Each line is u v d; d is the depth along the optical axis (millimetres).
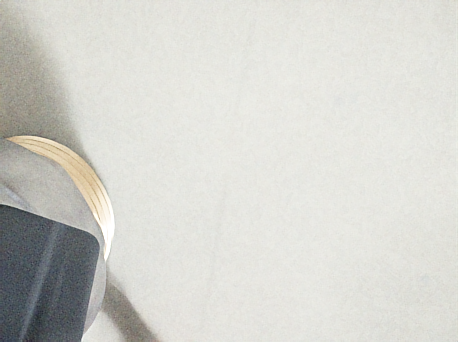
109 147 108
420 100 95
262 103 100
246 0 96
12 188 84
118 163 108
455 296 103
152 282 114
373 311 106
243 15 96
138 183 109
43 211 85
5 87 108
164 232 110
